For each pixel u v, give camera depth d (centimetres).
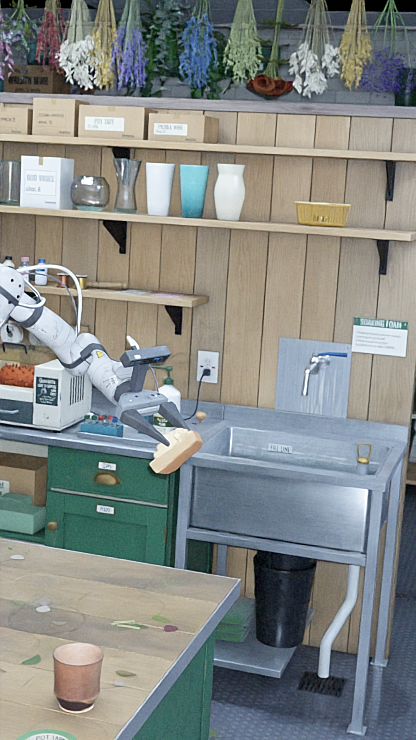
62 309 425.7
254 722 354.2
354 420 394.8
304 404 401.3
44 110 395.7
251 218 396.7
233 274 402.2
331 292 392.2
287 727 352.2
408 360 387.4
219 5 571.2
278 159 390.5
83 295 397.9
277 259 396.4
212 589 232.5
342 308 391.8
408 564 514.7
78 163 414.0
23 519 383.3
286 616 371.2
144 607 220.5
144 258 412.0
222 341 407.7
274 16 597.1
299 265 394.2
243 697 371.1
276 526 353.0
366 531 344.3
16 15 651.2
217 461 349.6
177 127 381.5
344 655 409.5
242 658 364.6
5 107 419.9
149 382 419.4
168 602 223.9
